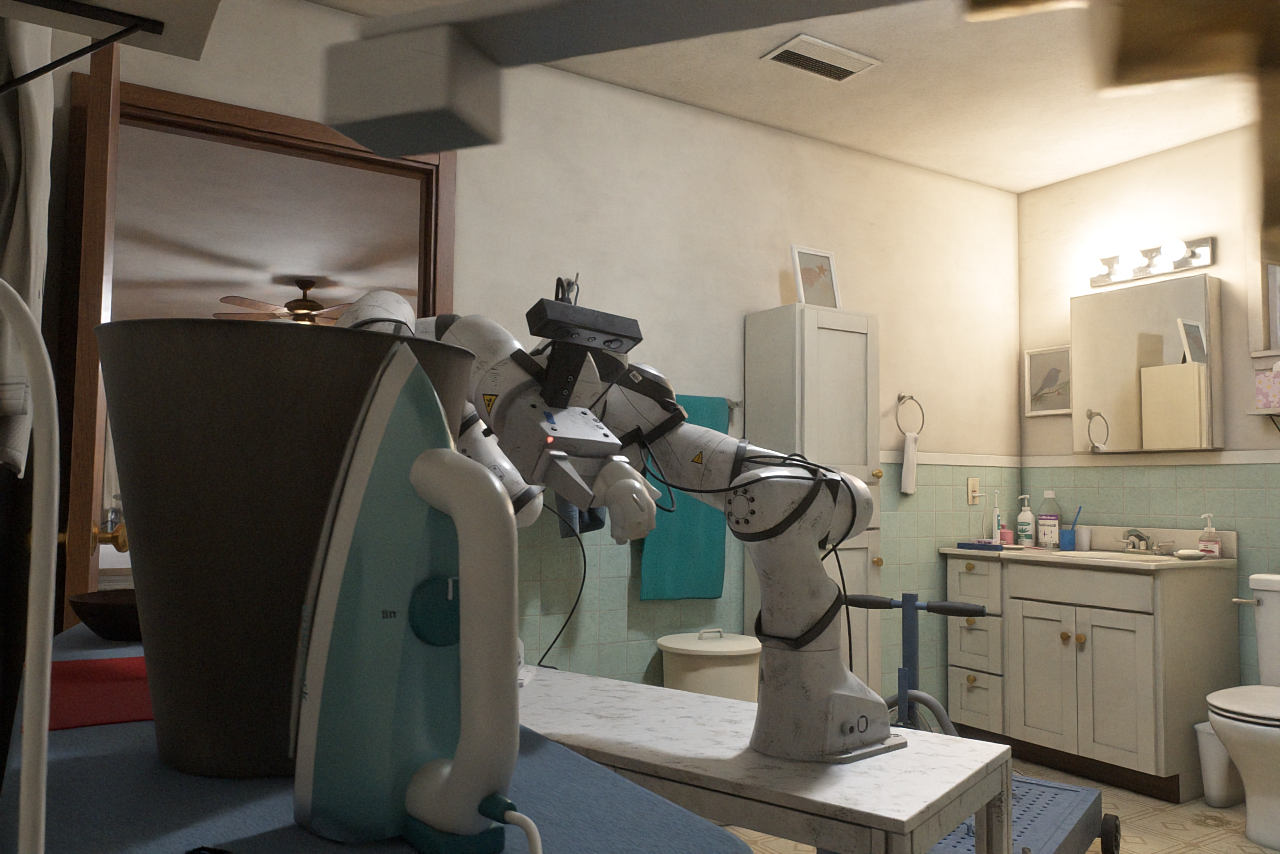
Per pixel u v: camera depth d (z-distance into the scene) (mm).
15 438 957
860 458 3362
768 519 1231
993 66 3078
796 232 3657
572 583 3069
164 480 612
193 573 611
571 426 937
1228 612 3451
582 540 3096
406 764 511
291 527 619
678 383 3333
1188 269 3703
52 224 2358
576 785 611
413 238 5286
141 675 944
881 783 1152
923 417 3914
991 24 2803
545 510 3031
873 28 2835
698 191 3418
